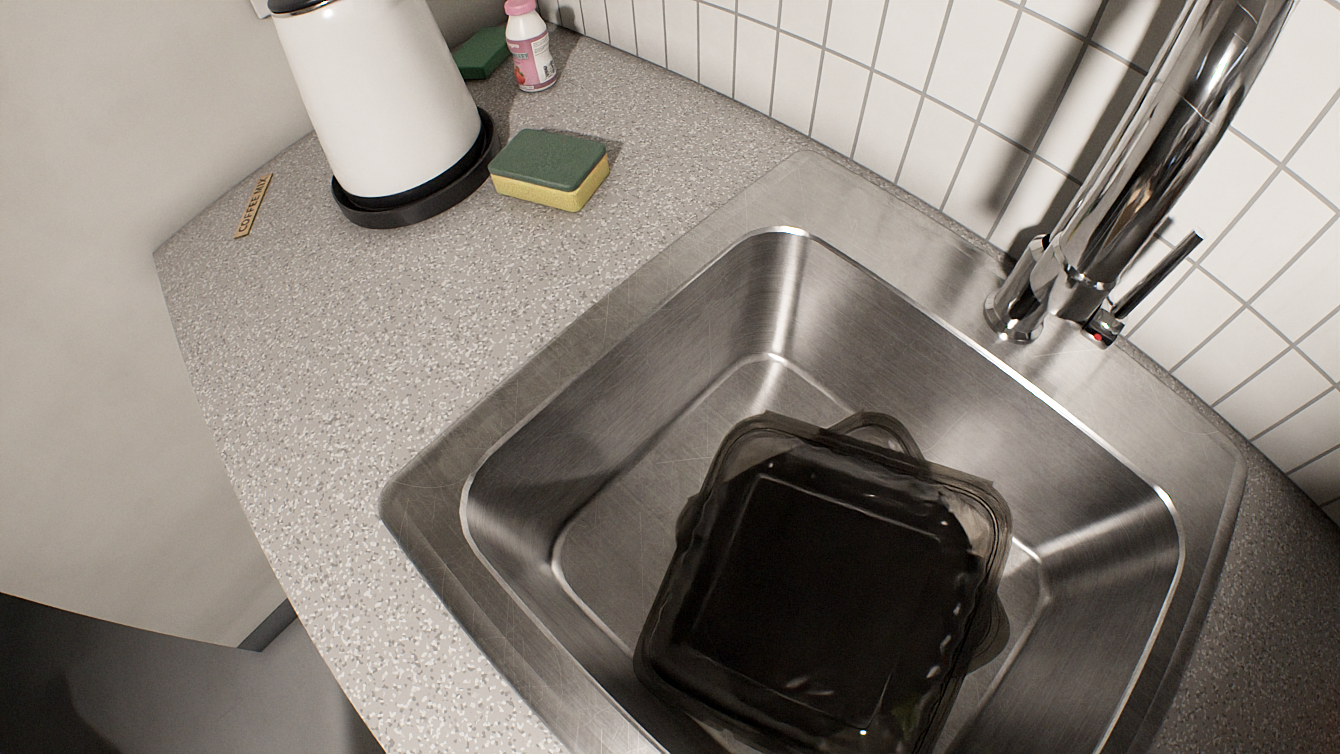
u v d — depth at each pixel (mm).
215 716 966
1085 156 332
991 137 381
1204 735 246
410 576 323
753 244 466
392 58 367
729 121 537
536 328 414
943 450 497
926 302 416
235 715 974
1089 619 369
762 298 527
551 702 284
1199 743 244
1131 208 120
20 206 337
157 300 530
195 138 468
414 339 413
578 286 433
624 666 402
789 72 479
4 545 451
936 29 351
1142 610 312
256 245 481
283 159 554
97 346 486
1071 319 159
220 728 953
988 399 418
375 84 373
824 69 450
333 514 343
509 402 381
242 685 1012
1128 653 294
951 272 432
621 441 501
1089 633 355
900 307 430
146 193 454
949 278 428
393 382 394
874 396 525
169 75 404
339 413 382
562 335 406
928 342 431
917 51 375
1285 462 323
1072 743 277
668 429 556
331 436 372
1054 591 449
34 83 292
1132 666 281
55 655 979
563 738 274
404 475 353
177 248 491
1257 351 304
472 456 361
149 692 972
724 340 542
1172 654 274
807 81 473
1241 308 299
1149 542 345
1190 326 342
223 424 379
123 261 469
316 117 390
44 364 432
